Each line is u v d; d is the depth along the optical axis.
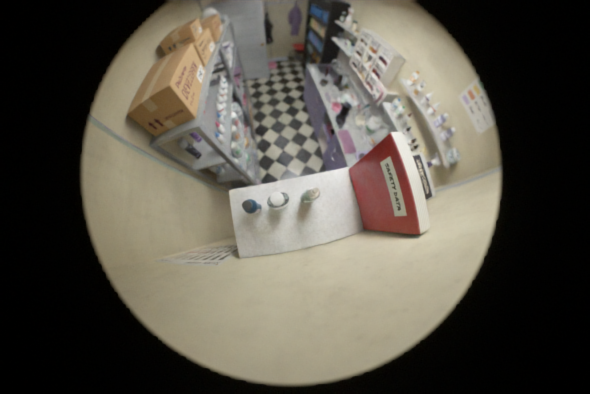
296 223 0.514
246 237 0.495
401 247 0.234
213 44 0.715
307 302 0.157
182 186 0.797
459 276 0.059
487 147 0.309
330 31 1.407
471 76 0.265
